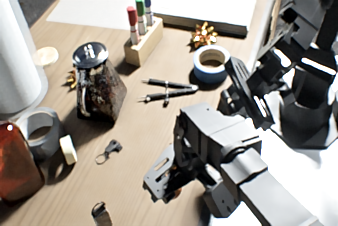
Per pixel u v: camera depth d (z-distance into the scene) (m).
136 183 0.779
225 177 0.421
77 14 1.213
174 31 1.109
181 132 0.512
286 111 0.928
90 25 1.166
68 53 1.084
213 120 0.482
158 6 1.141
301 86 0.880
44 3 2.714
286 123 0.949
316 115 0.886
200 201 0.739
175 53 1.043
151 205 0.743
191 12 1.105
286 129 0.937
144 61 1.028
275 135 0.939
